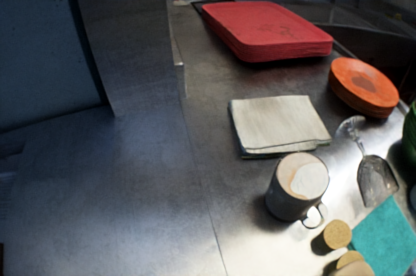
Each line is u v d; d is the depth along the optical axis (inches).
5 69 15.51
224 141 17.70
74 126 19.53
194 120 19.38
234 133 18.23
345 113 19.47
